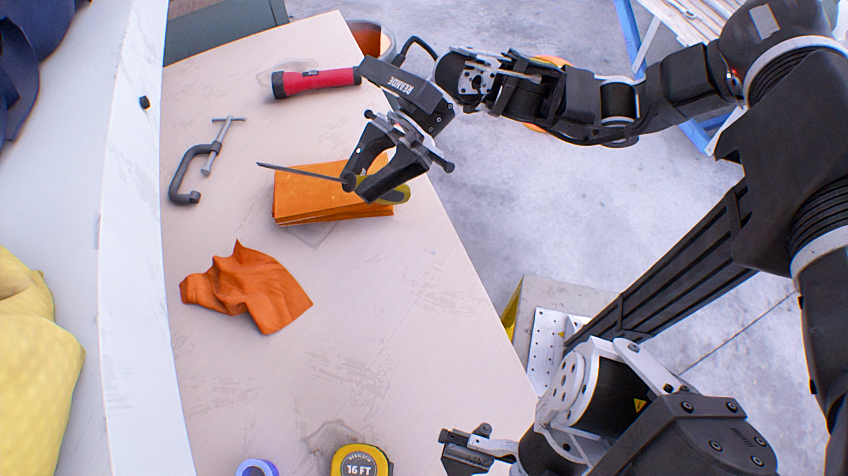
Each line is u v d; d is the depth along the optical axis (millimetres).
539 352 862
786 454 1111
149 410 172
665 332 1355
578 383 229
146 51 313
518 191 1646
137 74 282
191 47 981
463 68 449
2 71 204
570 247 1524
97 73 248
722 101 374
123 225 208
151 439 163
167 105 841
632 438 177
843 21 857
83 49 267
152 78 316
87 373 147
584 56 2089
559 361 851
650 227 1564
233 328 594
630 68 2055
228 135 784
